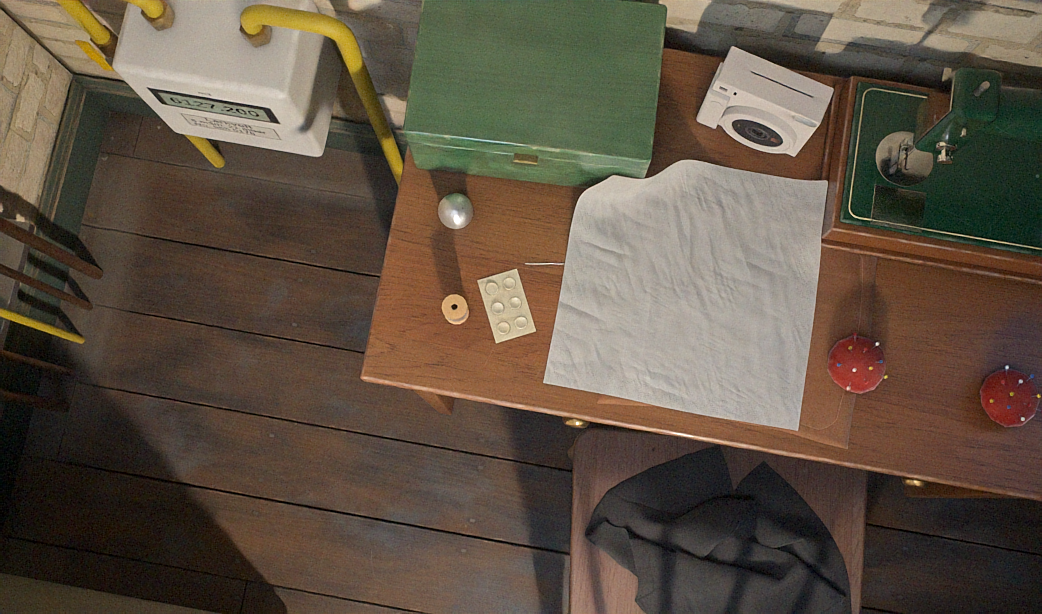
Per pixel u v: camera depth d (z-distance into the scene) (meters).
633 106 1.188
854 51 1.334
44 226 1.925
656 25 1.204
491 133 1.183
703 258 1.289
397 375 1.267
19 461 1.980
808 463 1.531
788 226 1.296
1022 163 1.243
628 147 1.180
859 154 1.245
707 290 1.283
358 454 1.985
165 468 1.981
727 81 1.204
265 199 2.070
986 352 1.271
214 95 1.431
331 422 1.995
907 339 1.274
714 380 1.264
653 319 1.276
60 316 2.031
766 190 1.304
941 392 1.263
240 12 1.410
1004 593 1.942
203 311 2.032
